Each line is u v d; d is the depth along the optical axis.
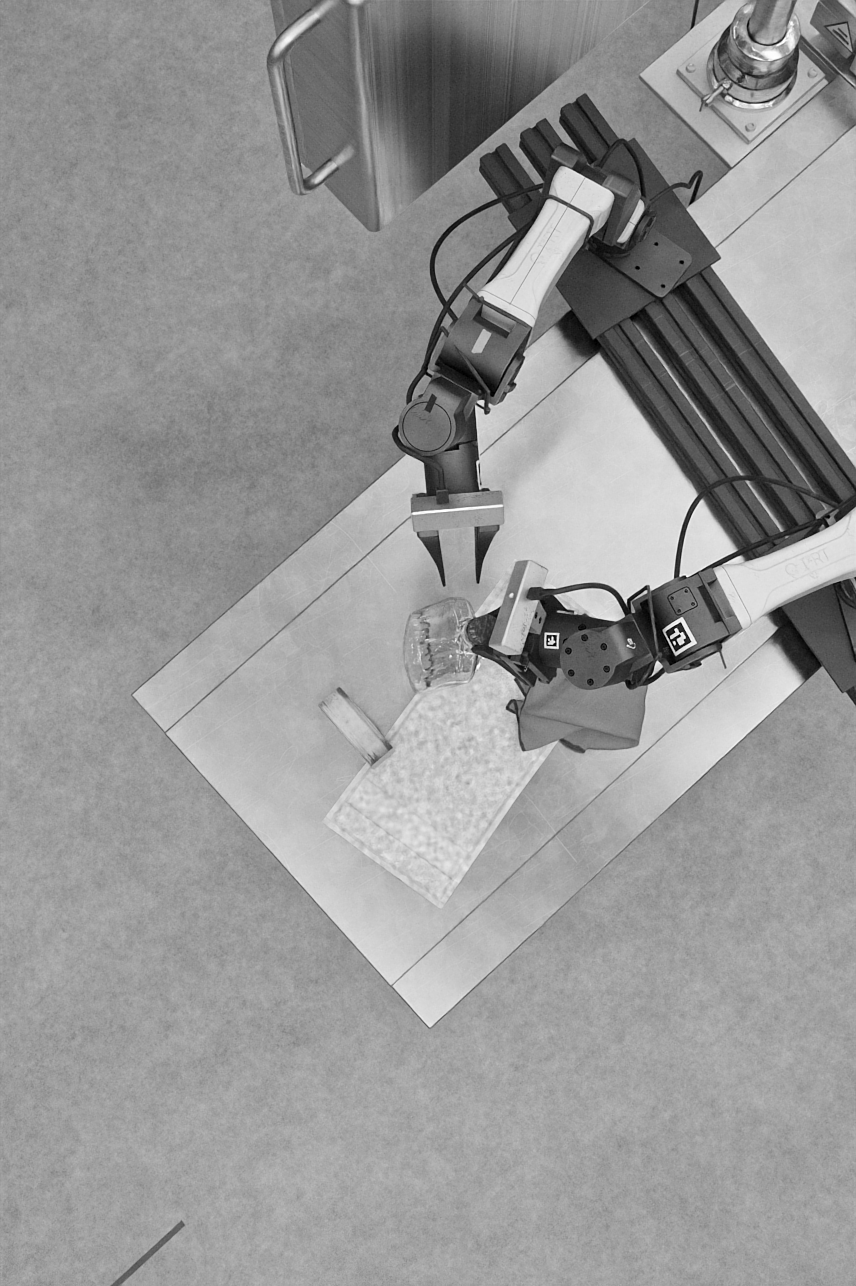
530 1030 3.036
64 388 3.232
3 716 3.131
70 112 3.323
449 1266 2.971
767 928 3.065
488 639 1.886
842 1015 3.039
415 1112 3.014
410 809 2.238
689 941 3.061
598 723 2.234
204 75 3.335
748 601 1.745
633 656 1.700
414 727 2.255
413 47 1.684
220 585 3.169
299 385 3.232
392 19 1.602
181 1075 3.025
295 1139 3.007
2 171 3.304
